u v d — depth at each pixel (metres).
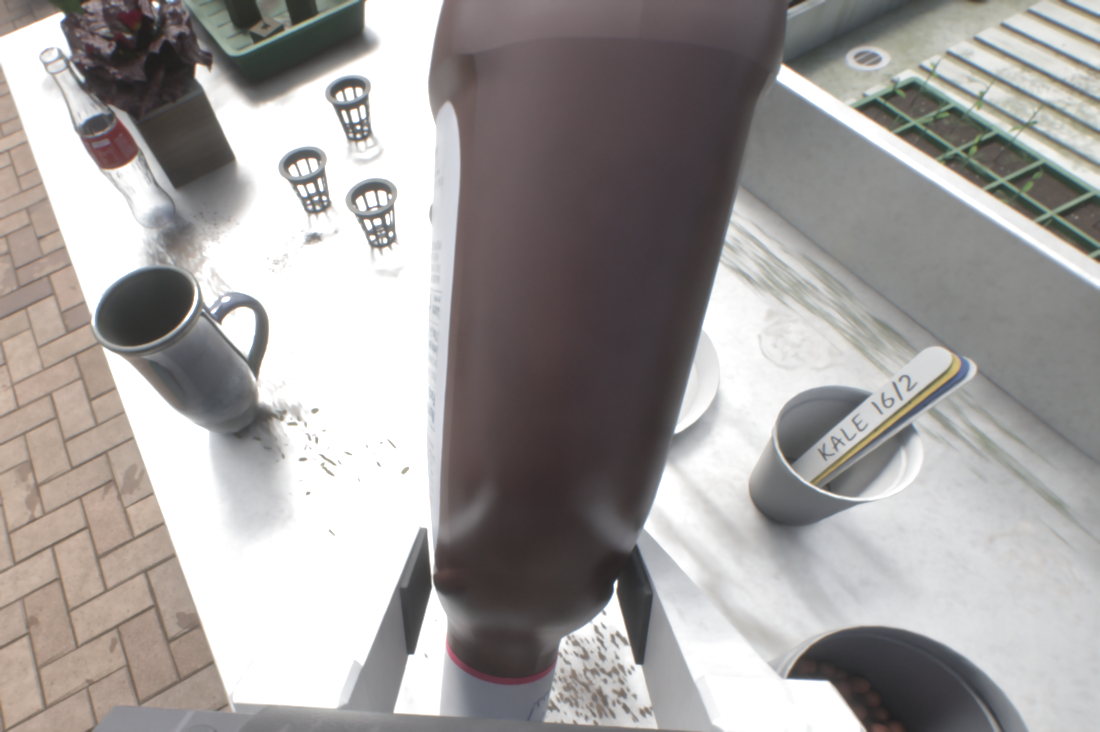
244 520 0.495
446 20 0.095
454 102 0.097
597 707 0.399
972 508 0.425
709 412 0.483
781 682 0.087
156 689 1.315
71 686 1.342
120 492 1.550
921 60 0.828
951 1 0.874
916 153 0.441
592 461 0.105
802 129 0.499
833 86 0.829
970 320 0.455
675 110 0.081
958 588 0.403
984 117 0.762
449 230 0.104
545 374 0.098
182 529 0.499
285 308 0.591
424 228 0.615
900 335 0.489
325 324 0.576
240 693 0.092
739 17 0.078
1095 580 0.395
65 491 1.572
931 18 0.863
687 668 0.097
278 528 0.488
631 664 0.409
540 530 0.113
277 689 0.092
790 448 0.447
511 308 0.096
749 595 0.419
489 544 0.119
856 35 0.868
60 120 0.786
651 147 0.083
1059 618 0.388
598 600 0.133
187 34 0.589
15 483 1.603
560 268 0.091
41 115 0.797
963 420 0.453
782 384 0.486
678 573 0.126
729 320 0.519
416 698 0.417
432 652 0.430
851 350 0.491
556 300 0.093
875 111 0.725
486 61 0.086
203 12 0.855
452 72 0.095
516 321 0.096
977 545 0.414
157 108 0.619
